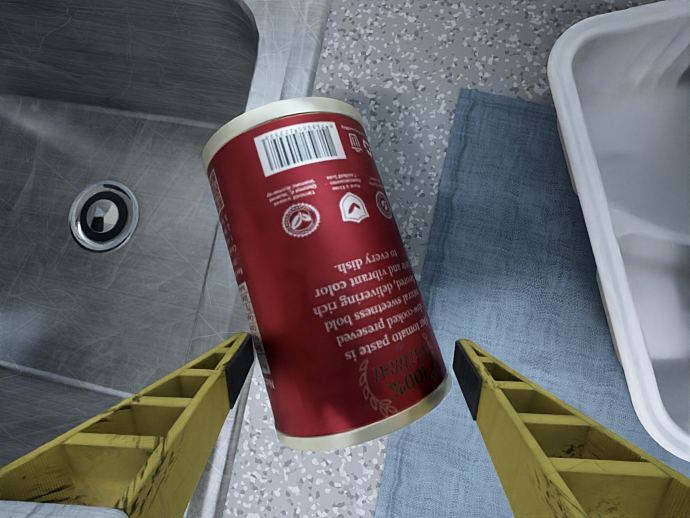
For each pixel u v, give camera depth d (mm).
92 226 378
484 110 177
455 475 157
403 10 190
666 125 166
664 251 148
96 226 378
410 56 186
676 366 152
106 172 389
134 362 357
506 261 166
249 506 166
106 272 373
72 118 402
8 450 248
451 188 174
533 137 173
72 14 254
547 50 179
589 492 66
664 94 167
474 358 105
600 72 159
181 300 360
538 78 177
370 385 98
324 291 102
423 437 160
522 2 183
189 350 177
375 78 187
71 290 375
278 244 105
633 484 65
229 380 101
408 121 182
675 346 153
